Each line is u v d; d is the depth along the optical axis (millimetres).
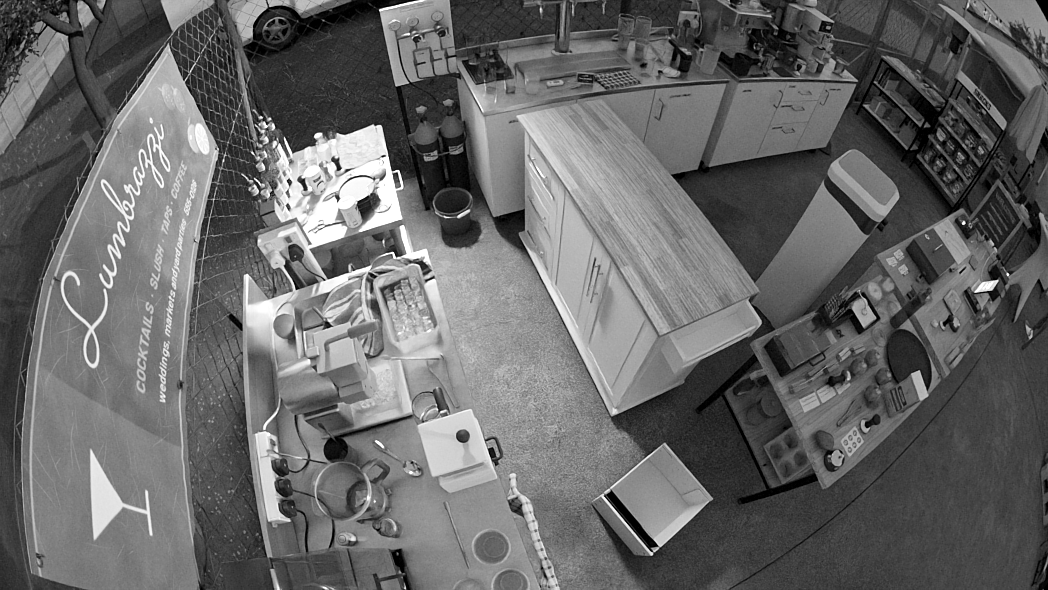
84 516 358
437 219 2772
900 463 1793
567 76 2107
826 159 3189
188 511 666
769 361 1403
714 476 1900
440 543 1045
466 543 1046
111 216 639
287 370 1006
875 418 1168
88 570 307
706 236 1498
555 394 2158
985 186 3352
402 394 1241
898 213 2873
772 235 2690
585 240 1717
